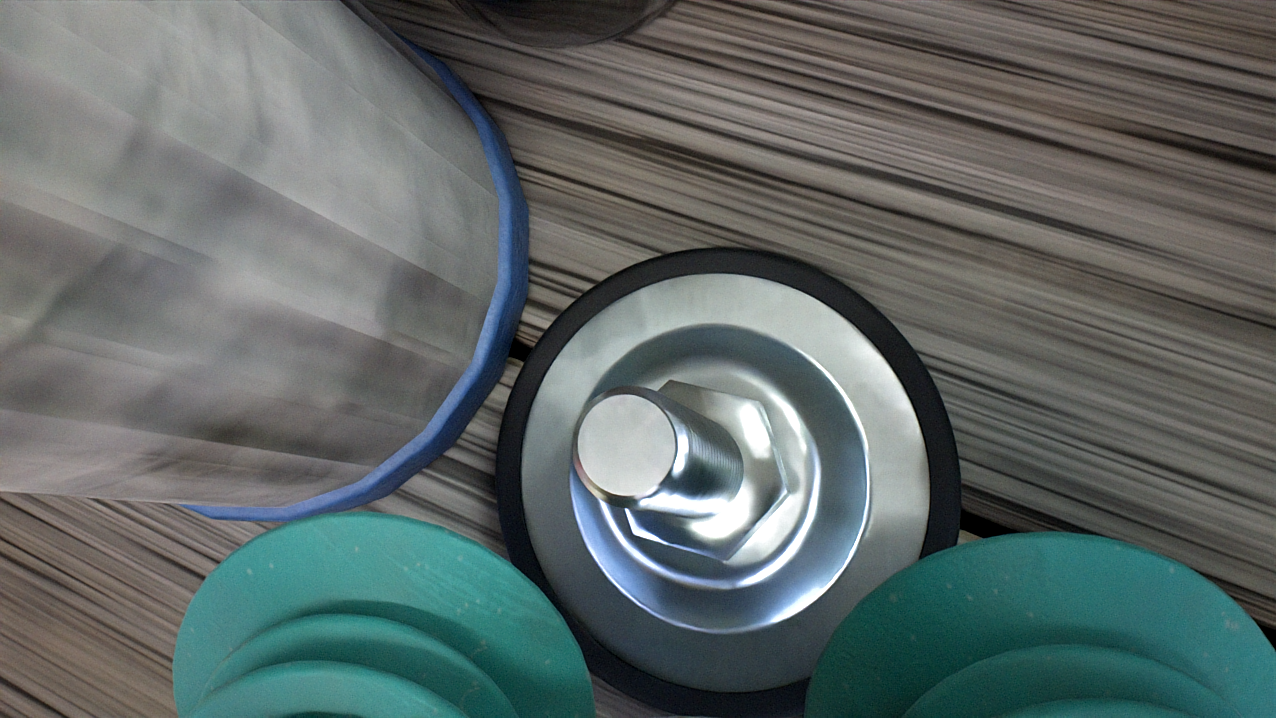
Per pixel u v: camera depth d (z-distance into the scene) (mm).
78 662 174
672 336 155
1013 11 155
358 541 100
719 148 163
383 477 158
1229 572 134
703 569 140
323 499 160
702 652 145
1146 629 91
